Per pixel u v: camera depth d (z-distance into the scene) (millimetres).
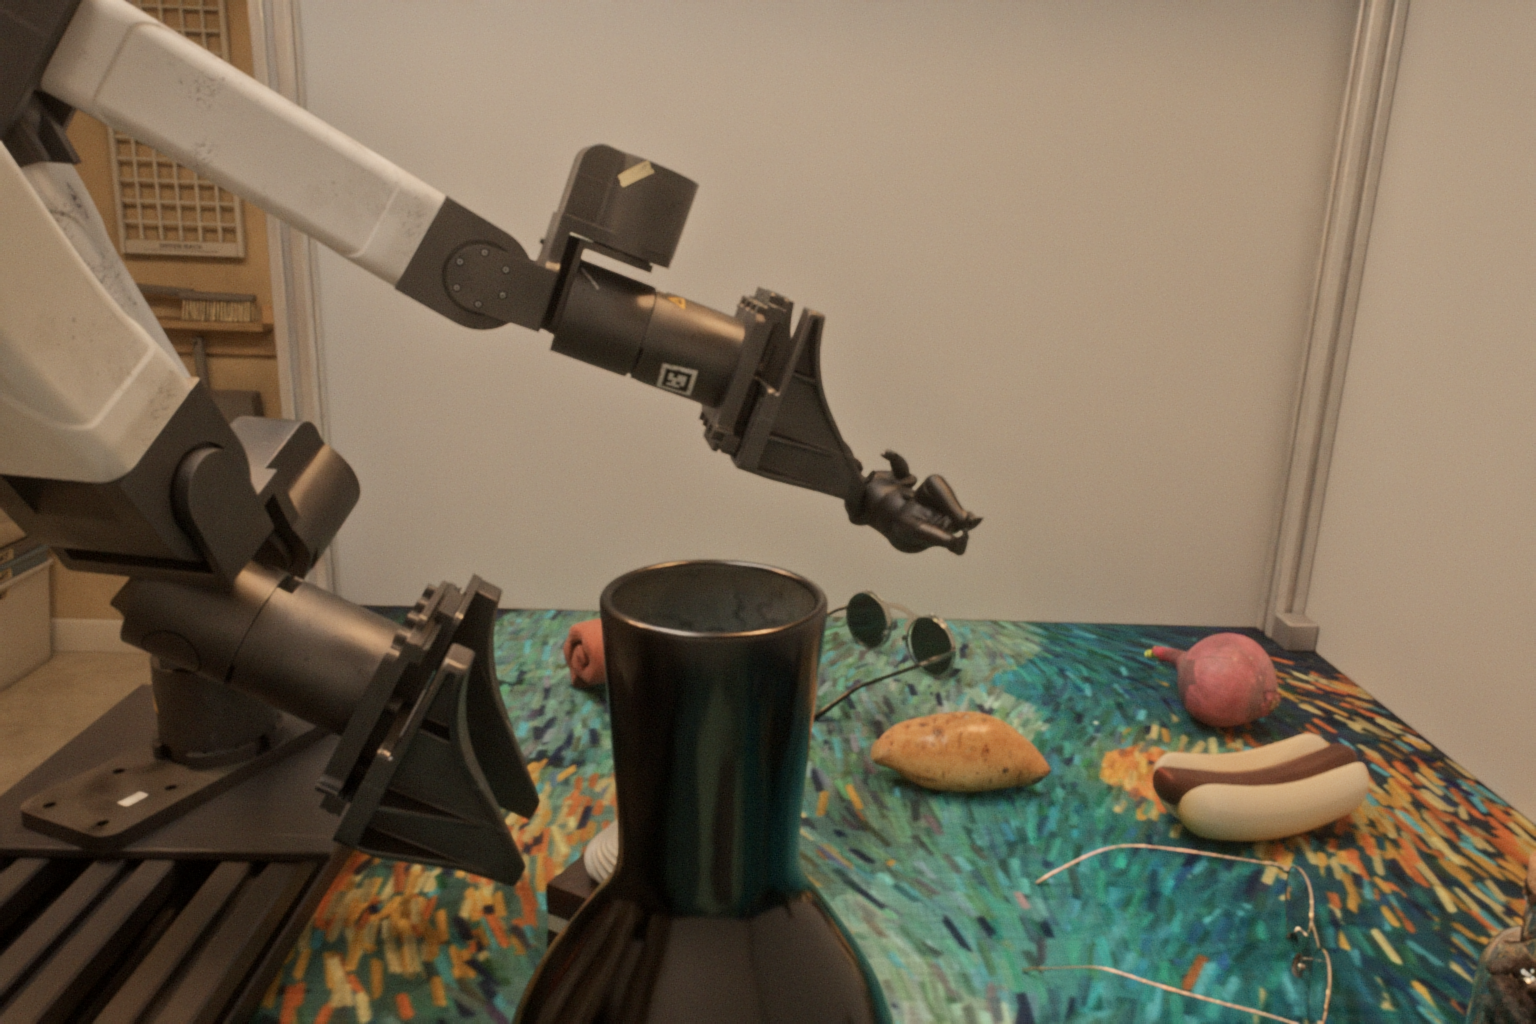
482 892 615
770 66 919
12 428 387
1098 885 643
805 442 660
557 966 387
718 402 664
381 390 980
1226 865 668
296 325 935
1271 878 657
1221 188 955
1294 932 573
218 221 2449
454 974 549
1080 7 913
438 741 481
